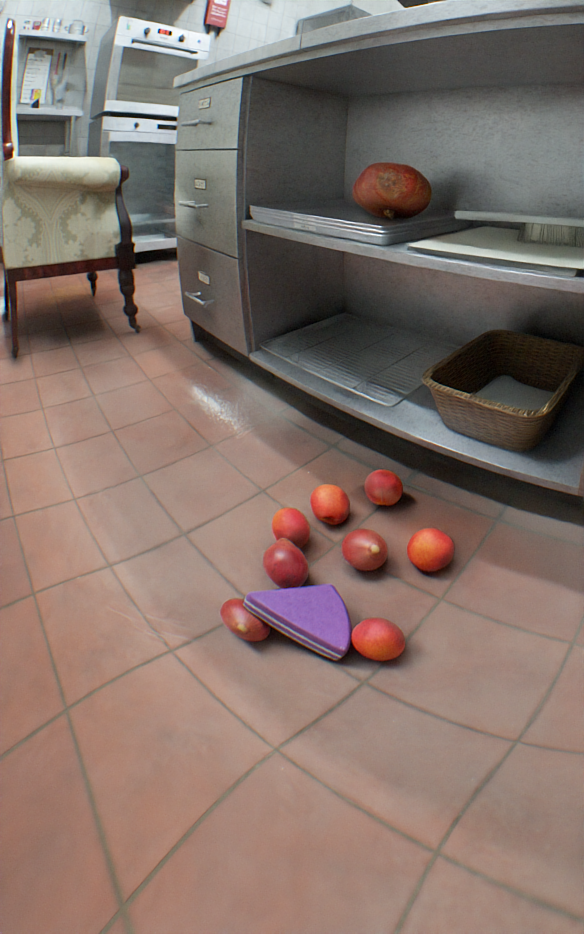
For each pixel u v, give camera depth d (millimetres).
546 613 381
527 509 612
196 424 660
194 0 2151
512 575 456
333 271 1147
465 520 573
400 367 922
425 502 608
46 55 1159
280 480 582
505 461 609
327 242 723
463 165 1015
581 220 721
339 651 234
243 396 830
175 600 202
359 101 1142
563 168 920
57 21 1129
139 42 1453
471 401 629
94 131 1475
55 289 1009
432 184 1052
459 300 1035
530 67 780
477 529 554
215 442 626
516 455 628
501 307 991
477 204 1004
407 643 301
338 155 1141
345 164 1170
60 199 693
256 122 865
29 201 574
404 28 612
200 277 938
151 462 479
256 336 882
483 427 648
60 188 692
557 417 756
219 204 872
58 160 658
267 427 735
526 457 623
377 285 1139
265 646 210
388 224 833
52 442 320
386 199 839
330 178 1119
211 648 150
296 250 1012
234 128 834
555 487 561
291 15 3100
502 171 976
